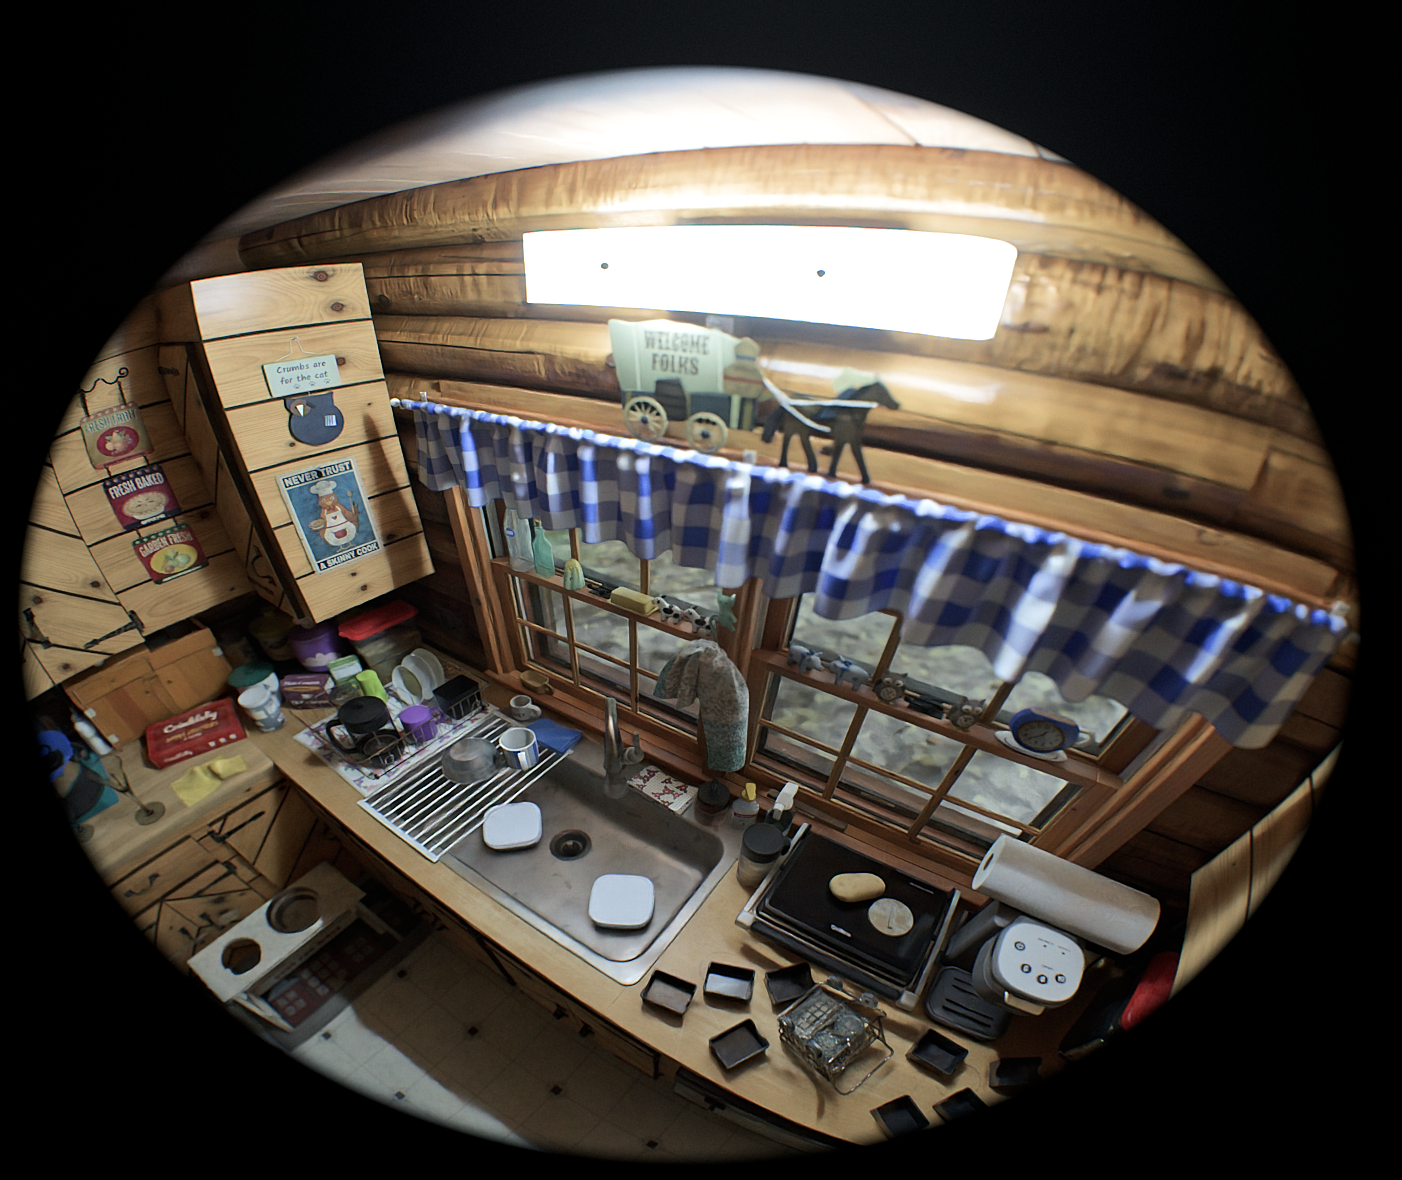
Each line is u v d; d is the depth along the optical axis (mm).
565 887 1385
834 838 1271
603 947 1252
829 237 538
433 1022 1575
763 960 1074
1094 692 701
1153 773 792
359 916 1732
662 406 843
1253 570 589
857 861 1157
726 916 1157
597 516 998
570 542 1346
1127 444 593
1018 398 640
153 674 1437
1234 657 591
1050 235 525
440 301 1030
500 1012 1627
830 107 427
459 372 1131
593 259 689
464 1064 1467
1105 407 598
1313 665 536
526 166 771
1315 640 511
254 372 997
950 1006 958
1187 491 586
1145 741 849
